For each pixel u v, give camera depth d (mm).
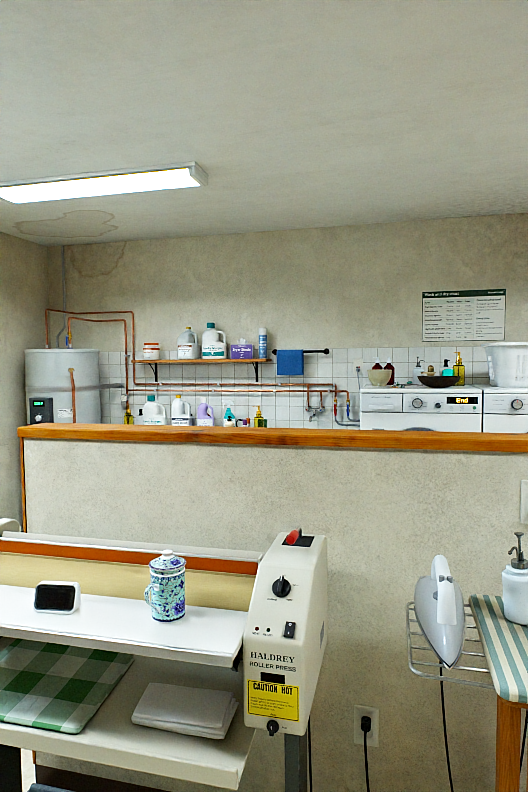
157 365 4361
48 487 1711
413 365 3868
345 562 1489
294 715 1057
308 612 1101
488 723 1422
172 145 2430
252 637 1072
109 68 1786
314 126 2246
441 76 1857
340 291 3961
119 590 1288
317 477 1493
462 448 1382
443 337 3802
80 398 3979
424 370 3851
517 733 1236
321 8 1491
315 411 4009
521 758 1328
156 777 1682
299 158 2602
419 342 3847
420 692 1461
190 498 1592
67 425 1758
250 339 4154
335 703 1523
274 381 4129
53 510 1712
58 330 4565
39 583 1212
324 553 1354
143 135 2319
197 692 1263
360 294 3927
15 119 2154
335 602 1504
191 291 4247
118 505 1653
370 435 1460
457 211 3573
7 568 1385
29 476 1725
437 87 1933
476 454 1386
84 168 2709
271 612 1106
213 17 1525
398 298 3863
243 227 3947
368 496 1462
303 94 1974
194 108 2075
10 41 1630
